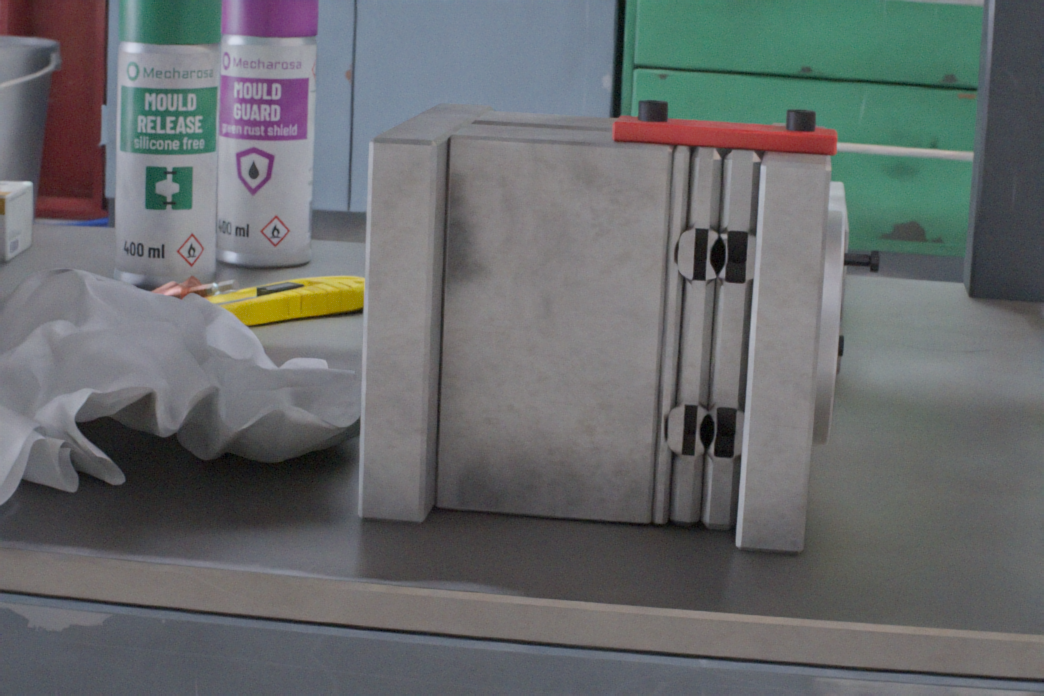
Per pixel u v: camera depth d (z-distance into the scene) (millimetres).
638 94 2573
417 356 852
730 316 858
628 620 780
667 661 780
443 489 889
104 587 805
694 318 860
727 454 877
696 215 851
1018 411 1114
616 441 875
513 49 2634
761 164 824
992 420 1092
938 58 2516
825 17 2524
